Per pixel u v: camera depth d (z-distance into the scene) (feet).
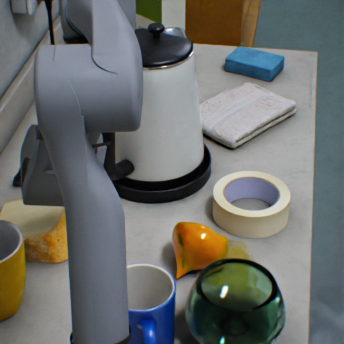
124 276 1.969
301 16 12.554
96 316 1.944
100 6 1.906
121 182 3.856
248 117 4.306
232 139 4.159
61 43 5.074
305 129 4.364
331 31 12.087
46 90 1.763
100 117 1.801
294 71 4.927
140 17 4.861
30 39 4.623
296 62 5.027
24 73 4.447
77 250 1.914
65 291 3.322
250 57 4.889
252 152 4.180
